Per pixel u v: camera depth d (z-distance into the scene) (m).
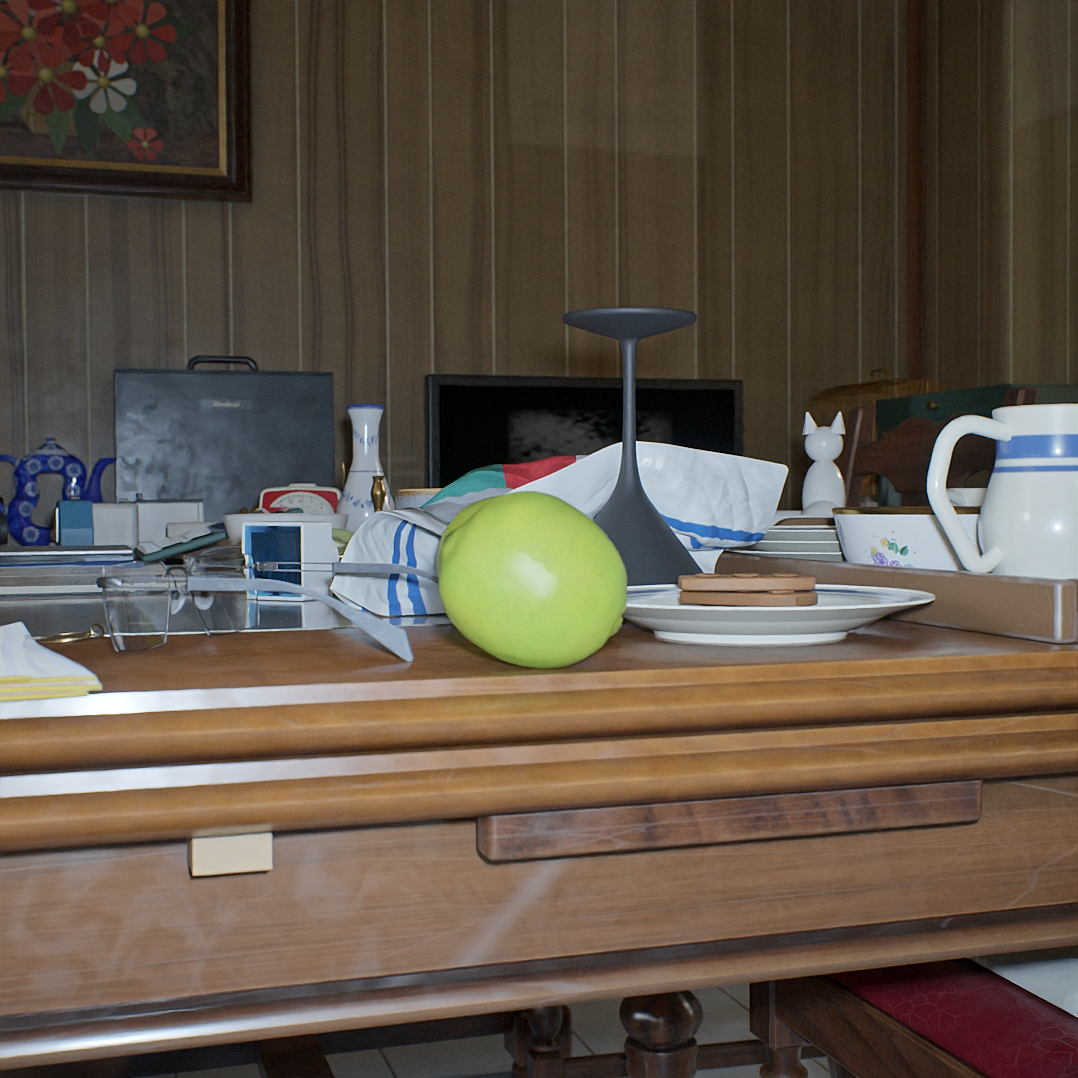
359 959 0.585
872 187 3.737
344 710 0.518
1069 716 0.615
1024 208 3.366
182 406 3.010
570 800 0.545
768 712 0.567
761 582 0.680
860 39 3.717
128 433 2.982
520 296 3.464
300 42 3.296
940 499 0.707
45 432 3.153
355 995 0.585
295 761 0.518
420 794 0.524
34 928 0.548
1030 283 3.349
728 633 0.643
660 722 0.555
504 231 3.449
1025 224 3.364
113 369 3.192
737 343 3.635
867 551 0.839
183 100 3.211
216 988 0.568
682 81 3.575
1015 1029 1.000
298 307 3.309
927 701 0.588
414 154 3.380
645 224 3.555
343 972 0.583
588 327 0.820
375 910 0.587
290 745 0.514
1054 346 3.271
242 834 0.535
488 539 0.532
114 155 3.175
